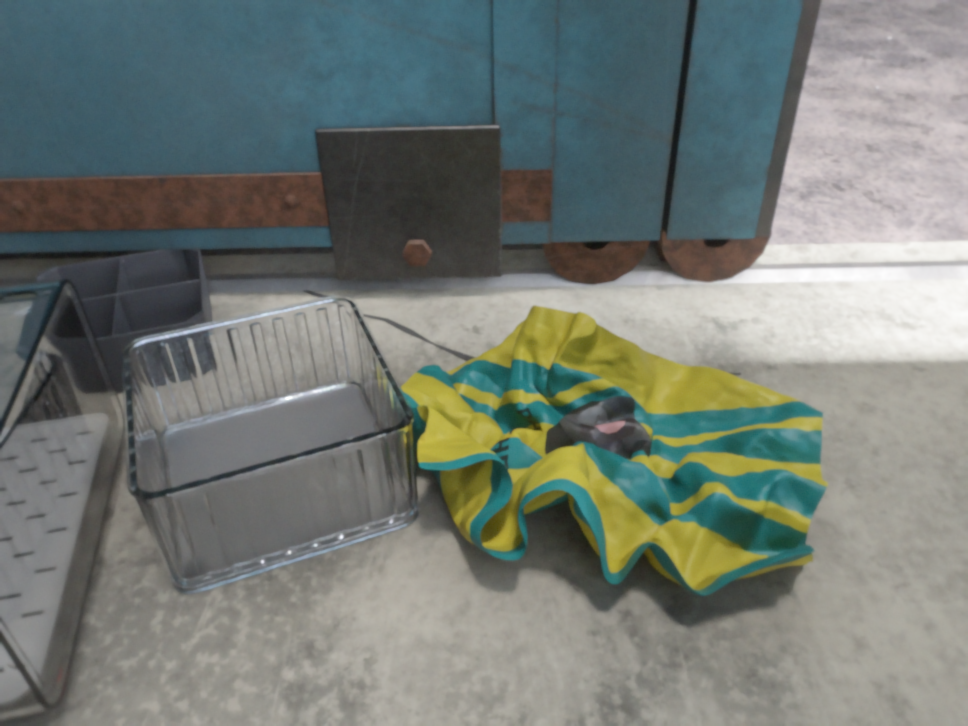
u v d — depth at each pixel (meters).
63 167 0.603
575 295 0.665
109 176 0.607
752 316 0.632
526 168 0.598
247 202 0.616
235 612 0.413
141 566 0.439
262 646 0.396
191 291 0.607
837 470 0.487
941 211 0.779
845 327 0.616
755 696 0.367
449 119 0.579
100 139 0.589
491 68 0.557
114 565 0.440
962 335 0.603
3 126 0.584
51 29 0.543
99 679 0.383
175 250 0.648
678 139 0.591
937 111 1.017
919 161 0.883
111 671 0.386
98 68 0.558
